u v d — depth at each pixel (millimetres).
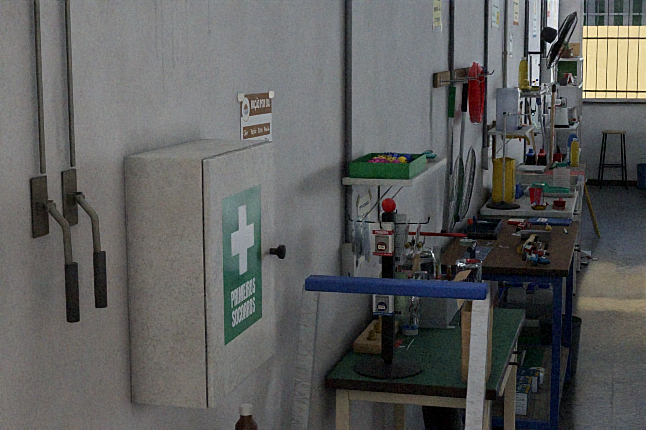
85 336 1655
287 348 2692
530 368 5349
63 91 1564
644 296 7915
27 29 1462
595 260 9235
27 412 1495
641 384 5877
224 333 1822
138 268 1783
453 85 5072
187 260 1759
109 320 1733
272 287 2071
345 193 3194
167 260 1768
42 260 1522
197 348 1777
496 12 6894
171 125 1947
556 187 6828
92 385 1682
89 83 1640
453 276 3746
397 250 3035
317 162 2902
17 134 1447
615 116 13889
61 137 1563
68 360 1605
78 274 1627
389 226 2900
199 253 1752
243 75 2310
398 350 3237
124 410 1797
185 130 2011
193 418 2098
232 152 1844
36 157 1497
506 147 7753
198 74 2063
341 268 3197
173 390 1799
